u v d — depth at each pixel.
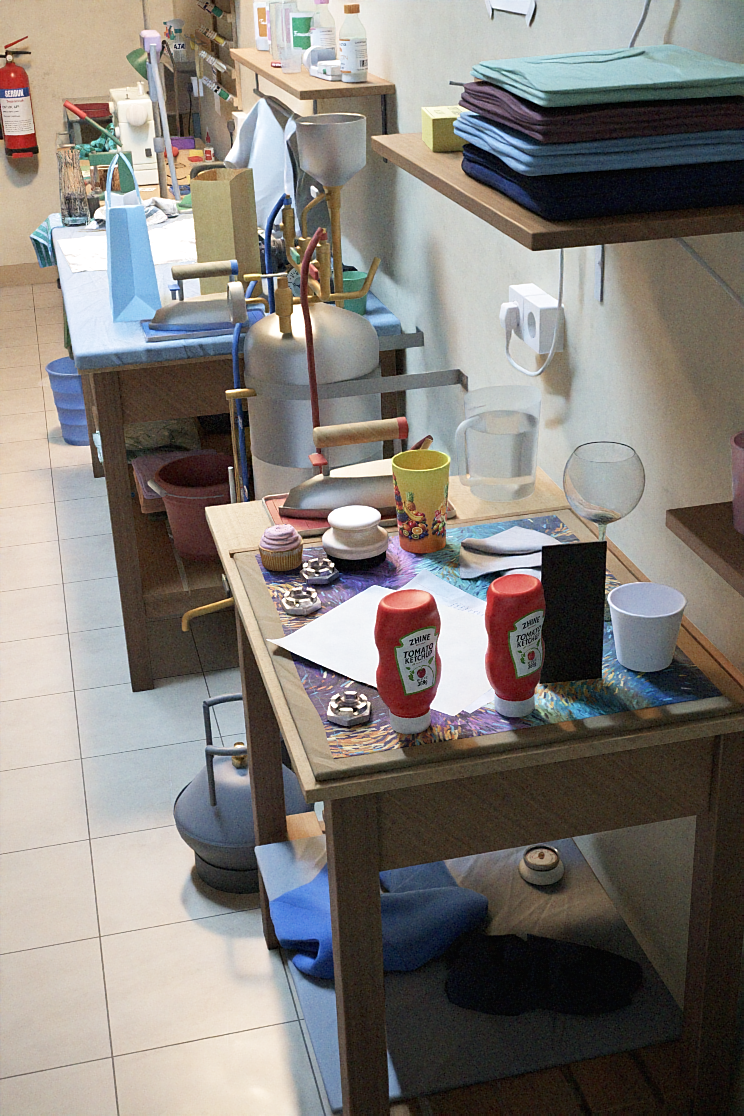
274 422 2.721
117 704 3.275
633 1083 1.864
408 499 1.952
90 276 3.552
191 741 3.118
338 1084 1.866
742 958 1.817
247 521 2.147
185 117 6.710
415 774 1.520
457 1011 1.979
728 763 1.639
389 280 3.186
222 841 2.561
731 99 1.411
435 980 2.037
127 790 2.956
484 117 1.551
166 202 4.131
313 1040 1.941
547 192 1.365
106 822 2.856
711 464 1.715
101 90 6.696
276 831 2.392
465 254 2.591
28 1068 2.259
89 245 3.862
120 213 3.079
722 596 1.734
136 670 3.298
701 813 1.679
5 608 3.747
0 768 3.050
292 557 1.946
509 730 1.564
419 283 2.935
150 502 3.594
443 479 1.948
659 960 2.105
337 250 2.775
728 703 1.597
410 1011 1.983
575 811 1.635
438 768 1.525
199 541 3.357
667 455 1.837
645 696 1.616
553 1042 1.919
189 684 3.345
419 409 3.075
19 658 3.494
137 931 2.549
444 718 1.590
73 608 3.731
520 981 1.983
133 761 3.055
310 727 1.586
